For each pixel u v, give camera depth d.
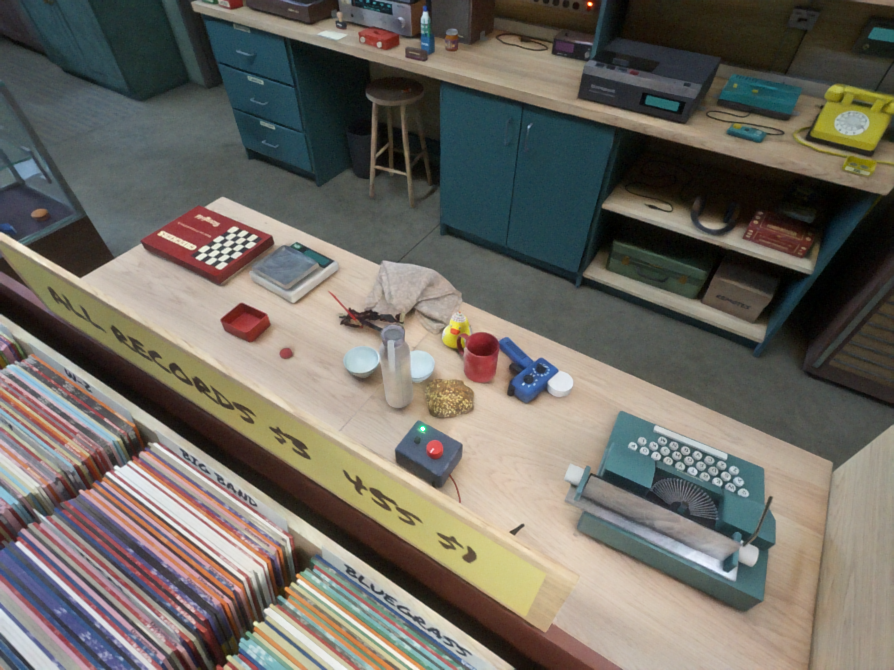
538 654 0.714
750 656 0.848
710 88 2.106
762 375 2.255
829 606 0.867
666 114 1.885
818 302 2.479
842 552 0.904
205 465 0.819
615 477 0.951
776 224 2.051
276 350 1.274
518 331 1.333
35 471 0.814
